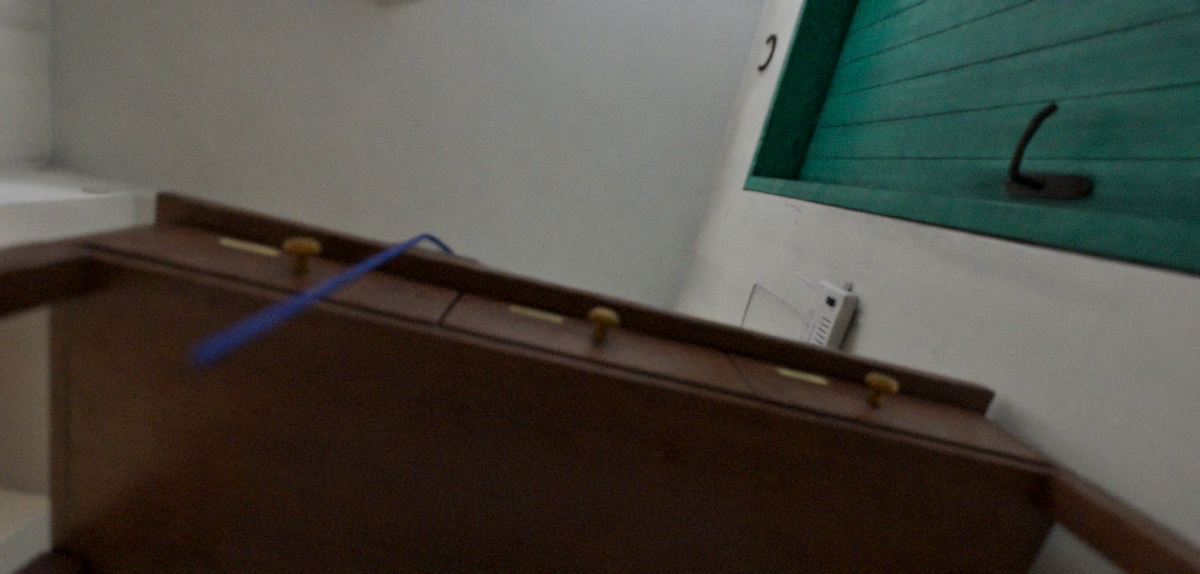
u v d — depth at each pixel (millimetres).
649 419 521
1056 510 524
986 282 755
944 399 683
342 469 531
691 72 2146
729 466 535
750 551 561
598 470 534
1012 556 567
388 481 535
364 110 2170
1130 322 561
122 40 2090
